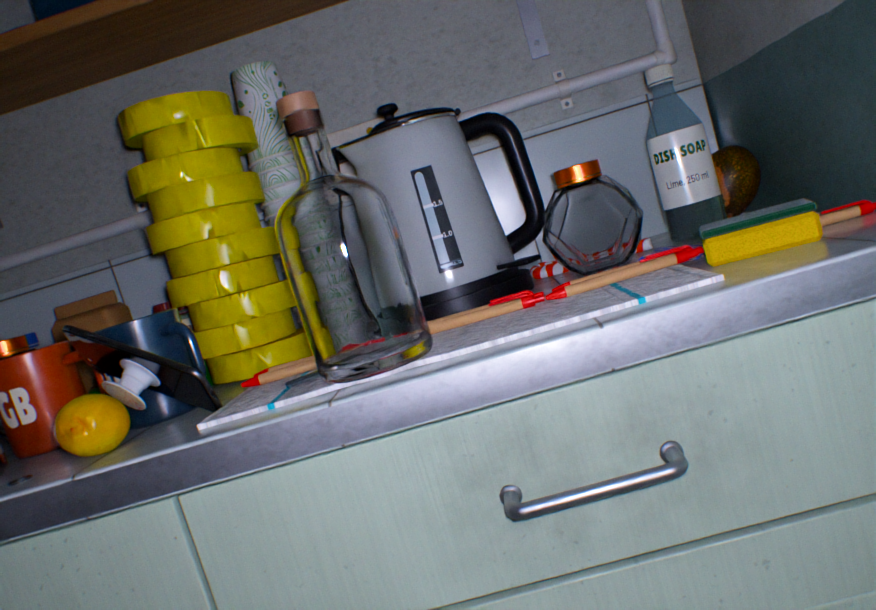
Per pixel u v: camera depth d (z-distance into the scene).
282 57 1.064
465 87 1.059
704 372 0.536
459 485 0.555
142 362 0.617
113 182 1.097
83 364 0.972
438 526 0.559
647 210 1.059
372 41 1.056
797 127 0.787
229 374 0.802
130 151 1.090
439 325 0.689
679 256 0.665
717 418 0.540
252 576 0.571
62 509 0.559
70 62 0.961
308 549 0.566
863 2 0.602
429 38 1.052
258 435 0.545
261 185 0.829
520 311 0.674
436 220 0.789
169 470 0.552
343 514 0.561
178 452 0.550
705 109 1.038
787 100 0.792
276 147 0.864
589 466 0.549
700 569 0.555
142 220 1.079
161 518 0.567
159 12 0.887
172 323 0.678
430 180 0.789
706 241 0.625
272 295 0.801
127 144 0.811
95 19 0.855
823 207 0.781
